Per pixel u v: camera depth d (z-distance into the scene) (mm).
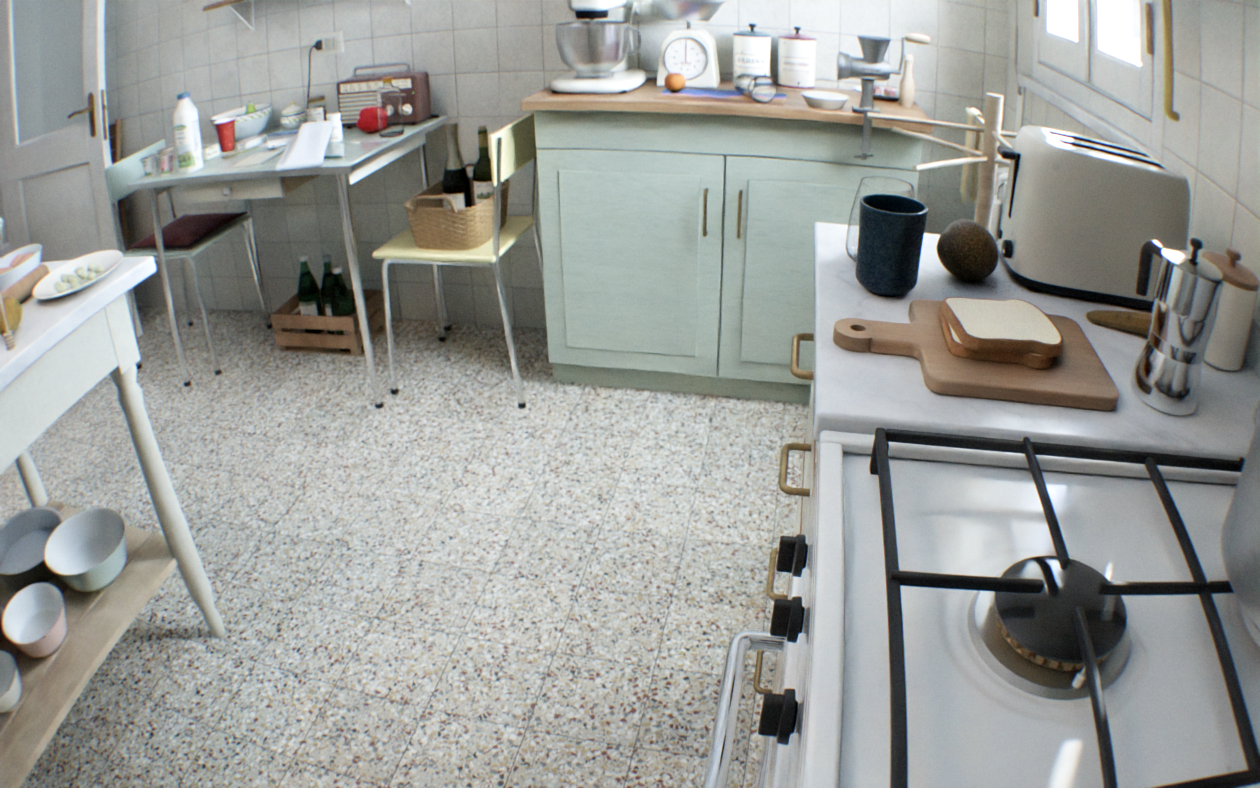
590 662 1554
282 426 2320
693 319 2289
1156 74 1025
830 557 541
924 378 722
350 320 2633
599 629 1633
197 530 1882
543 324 2857
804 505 1091
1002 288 929
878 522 593
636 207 2159
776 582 1743
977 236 894
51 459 2142
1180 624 463
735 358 2327
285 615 1642
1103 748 344
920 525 588
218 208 2883
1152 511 580
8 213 2815
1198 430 641
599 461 2157
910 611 510
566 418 2345
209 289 3086
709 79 2148
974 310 767
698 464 2139
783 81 2181
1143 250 698
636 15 2251
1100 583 457
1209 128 852
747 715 1429
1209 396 697
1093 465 626
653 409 2382
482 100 2492
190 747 1293
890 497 555
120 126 2749
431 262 2244
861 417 678
